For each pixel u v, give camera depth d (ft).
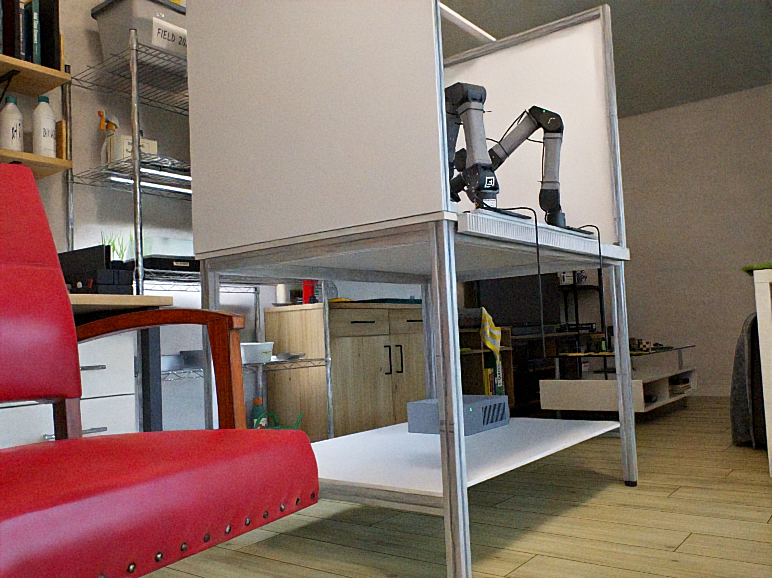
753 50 14.886
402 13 5.470
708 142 17.961
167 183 8.750
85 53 8.603
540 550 6.092
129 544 2.179
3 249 3.657
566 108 9.096
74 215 8.330
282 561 6.125
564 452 10.798
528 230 6.142
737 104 17.560
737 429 10.517
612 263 8.240
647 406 12.858
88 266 6.806
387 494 5.533
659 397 14.306
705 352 17.904
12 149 7.404
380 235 5.629
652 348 14.677
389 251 7.101
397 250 7.048
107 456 2.419
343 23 5.853
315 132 6.028
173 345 9.316
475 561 5.882
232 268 6.757
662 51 14.705
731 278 17.565
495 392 13.694
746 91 17.440
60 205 8.199
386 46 5.563
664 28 13.558
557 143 7.596
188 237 9.645
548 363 16.575
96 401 6.173
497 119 9.722
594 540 6.303
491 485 8.738
